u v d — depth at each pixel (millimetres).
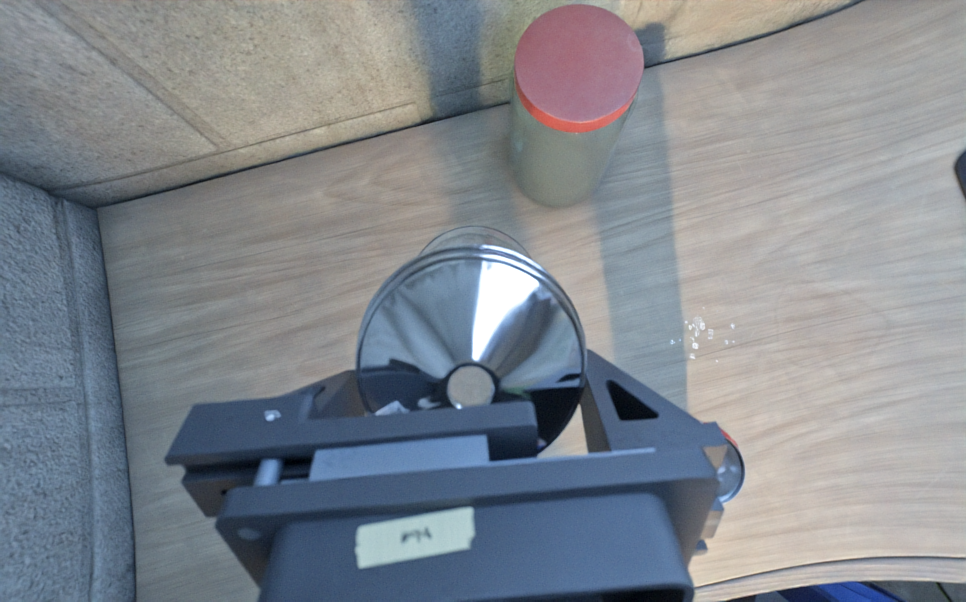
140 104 406
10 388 417
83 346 480
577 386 155
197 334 507
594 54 353
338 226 515
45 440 429
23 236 457
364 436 115
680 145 507
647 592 117
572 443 470
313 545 99
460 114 534
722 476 348
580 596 100
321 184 523
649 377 475
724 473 348
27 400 426
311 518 103
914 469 452
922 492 449
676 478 101
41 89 382
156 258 521
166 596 471
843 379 465
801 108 506
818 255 483
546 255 498
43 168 464
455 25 404
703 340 478
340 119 495
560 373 150
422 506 102
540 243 501
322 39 385
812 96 507
